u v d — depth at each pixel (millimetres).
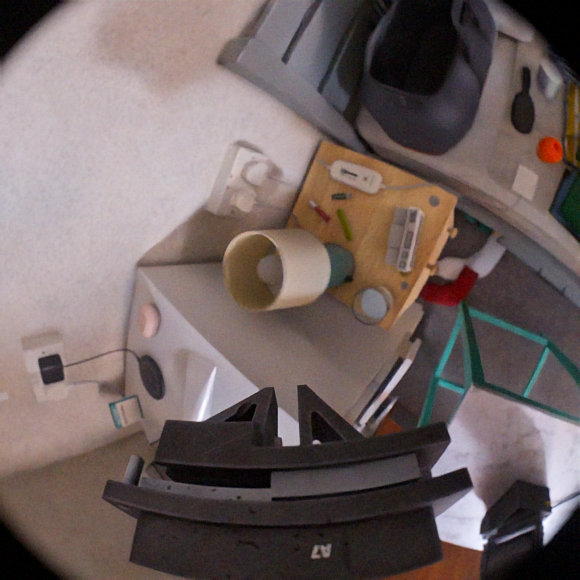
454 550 502
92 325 464
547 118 341
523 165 420
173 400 457
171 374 446
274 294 613
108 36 202
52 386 372
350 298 697
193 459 67
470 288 970
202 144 456
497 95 413
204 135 447
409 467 60
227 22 311
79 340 451
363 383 434
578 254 372
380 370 497
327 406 110
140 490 57
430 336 1089
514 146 422
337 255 609
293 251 426
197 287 504
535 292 800
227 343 395
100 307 463
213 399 388
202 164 483
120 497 53
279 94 446
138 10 200
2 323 289
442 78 483
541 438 232
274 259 463
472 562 443
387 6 332
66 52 173
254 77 382
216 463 66
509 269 864
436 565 445
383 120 469
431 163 573
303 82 443
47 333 379
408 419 1087
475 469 294
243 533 50
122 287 487
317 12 351
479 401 297
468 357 416
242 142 522
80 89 231
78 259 381
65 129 251
